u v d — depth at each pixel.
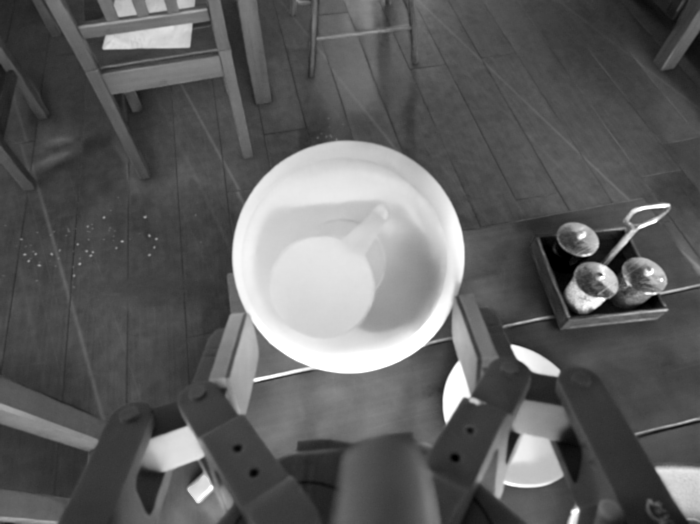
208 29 1.618
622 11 2.521
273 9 2.459
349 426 0.676
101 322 1.546
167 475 0.150
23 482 1.303
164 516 0.870
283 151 1.953
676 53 2.203
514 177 1.911
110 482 0.124
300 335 0.158
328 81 2.183
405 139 2.006
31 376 1.452
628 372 0.728
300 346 0.159
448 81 2.204
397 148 1.979
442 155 1.964
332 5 2.491
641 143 2.025
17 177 1.752
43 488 1.297
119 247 1.695
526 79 2.224
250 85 2.156
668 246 0.850
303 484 0.120
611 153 1.992
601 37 2.402
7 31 2.303
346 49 2.308
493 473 0.132
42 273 1.634
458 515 0.105
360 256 0.145
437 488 0.107
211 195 1.826
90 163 1.893
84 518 0.116
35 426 0.650
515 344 0.747
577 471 0.138
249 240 0.158
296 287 0.146
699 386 0.720
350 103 2.112
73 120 2.012
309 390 0.701
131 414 0.141
